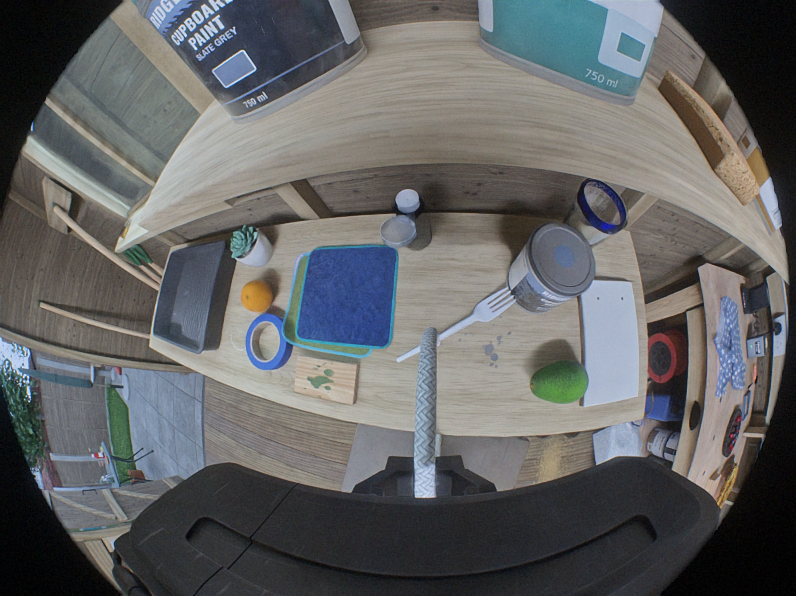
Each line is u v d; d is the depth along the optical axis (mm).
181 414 1529
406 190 324
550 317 345
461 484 87
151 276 973
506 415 324
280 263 489
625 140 50
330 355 412
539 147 63
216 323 463
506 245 392
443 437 471
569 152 60
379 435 501
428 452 103
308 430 1265
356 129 74
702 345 278
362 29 145
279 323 423
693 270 352
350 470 490
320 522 52
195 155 115
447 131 67
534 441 987
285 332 413
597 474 51
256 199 488
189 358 497
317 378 389
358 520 55
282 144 83
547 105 61
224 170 91
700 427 193
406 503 64
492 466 427
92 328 608
